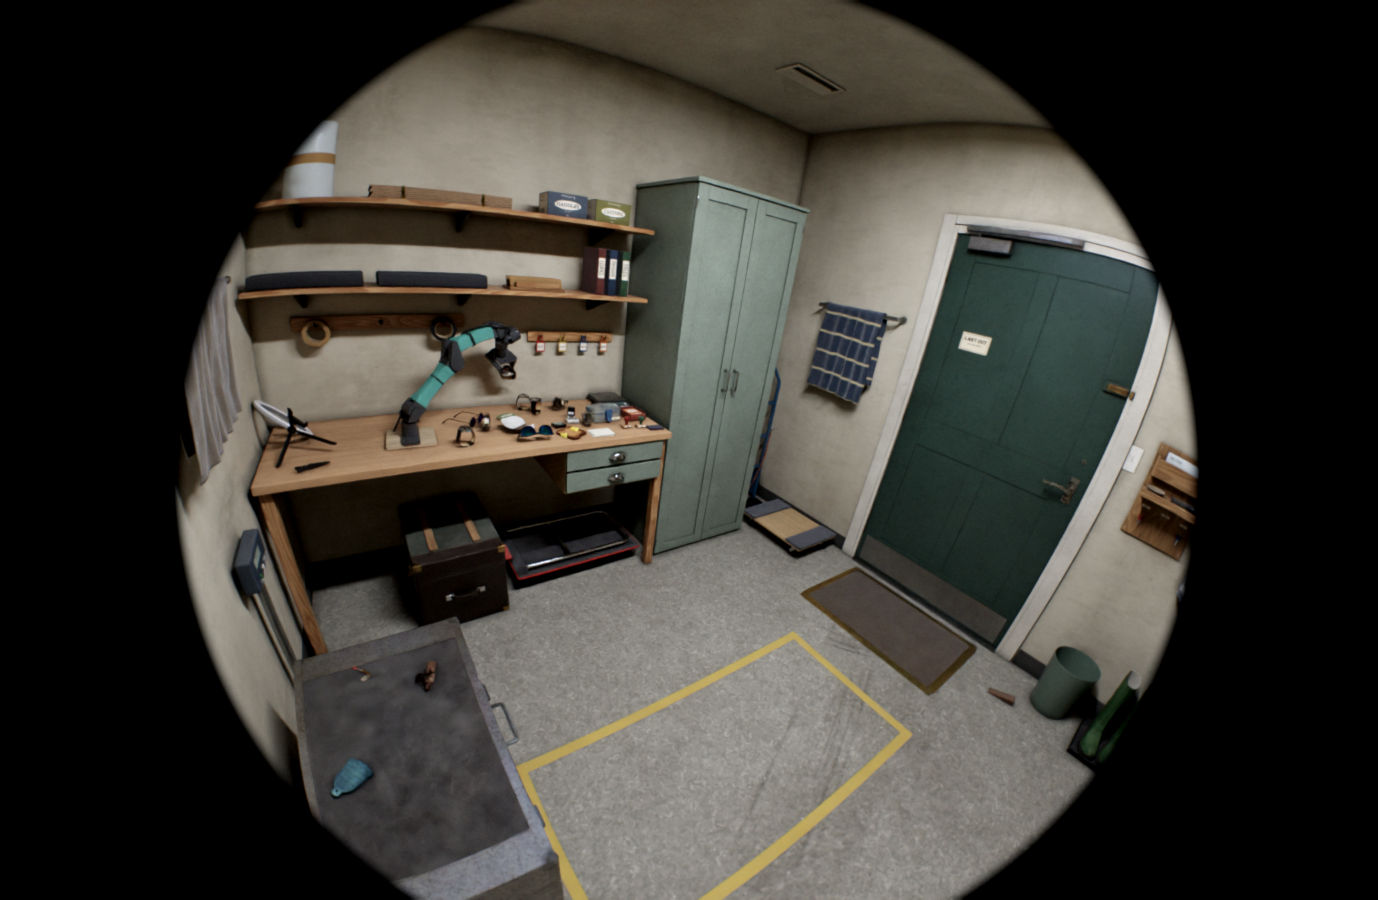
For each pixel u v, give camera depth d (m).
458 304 1.988
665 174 2.269
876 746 1.695
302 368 1.714
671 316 2.156
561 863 1.194
